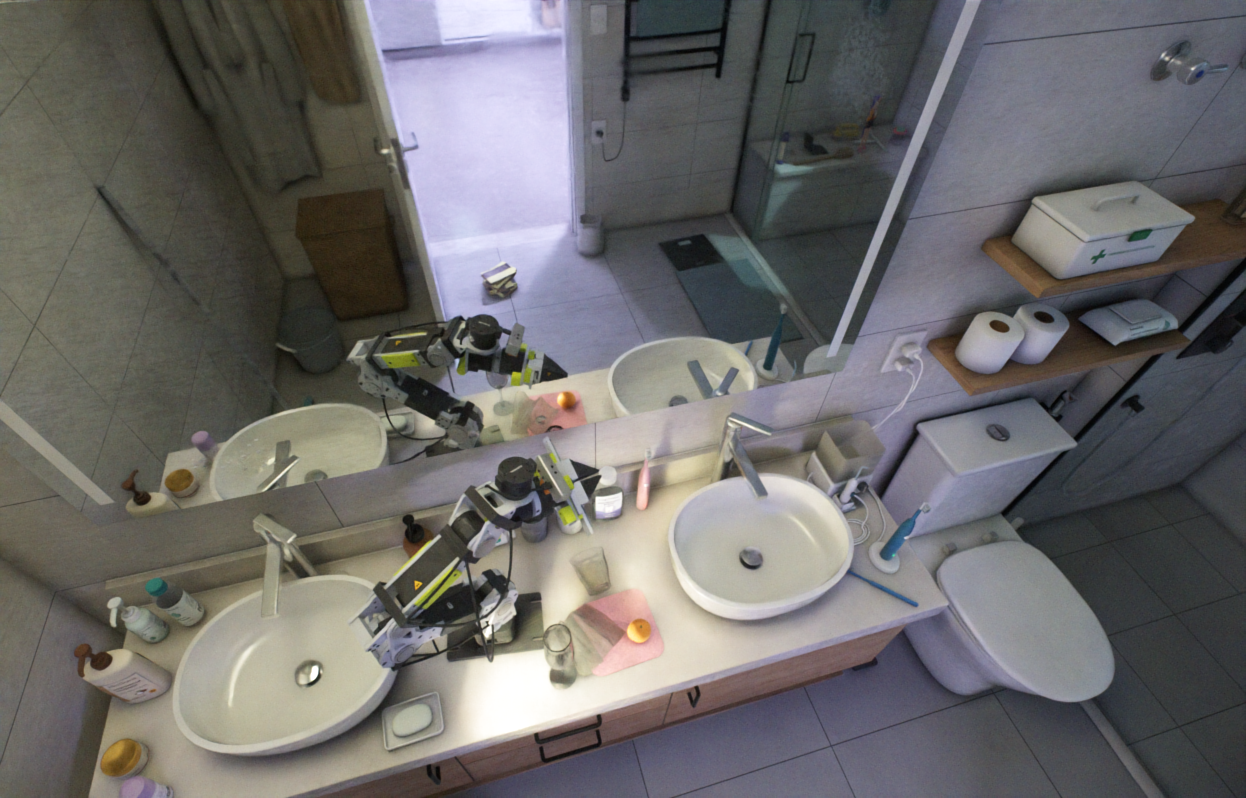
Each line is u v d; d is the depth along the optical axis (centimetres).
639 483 148.2
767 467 164.4
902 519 192.3
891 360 148.3
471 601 118.1
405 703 124.7
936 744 193.2
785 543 147.5
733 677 146.7
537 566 145.5
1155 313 146.0
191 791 115.5
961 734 195.1
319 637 132.4
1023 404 179.3
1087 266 116.0
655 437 147.3
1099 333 147.3
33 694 119.6
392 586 103.3
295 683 126.4
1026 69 98.7
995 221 123.1
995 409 178.0
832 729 195.9
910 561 146.7
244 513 128.0
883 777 187.3
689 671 130.0
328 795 129.6
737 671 134.2
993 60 95.9
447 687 127.7
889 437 178.8
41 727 119.9
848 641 150.6
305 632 133.0
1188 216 113.7
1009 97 101.9
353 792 132.9
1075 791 185.1
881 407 165.0
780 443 160.7
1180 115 115.1
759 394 145.6
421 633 107.7
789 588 139.9
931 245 123.3
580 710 125.0
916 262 125.9
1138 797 184.1
